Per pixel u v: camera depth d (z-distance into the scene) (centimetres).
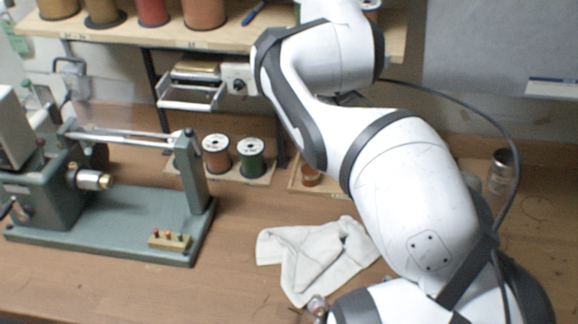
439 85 97.0
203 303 120.9
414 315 47.8
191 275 126.7
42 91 173.2
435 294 48.9
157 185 149.8
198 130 167.5
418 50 137.5
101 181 128.1
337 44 70.4
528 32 90.8
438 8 105.8
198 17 121.0
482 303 48.4
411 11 130.9
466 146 150.9
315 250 129.0
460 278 47.4
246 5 132.3
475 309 48.2
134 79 162.9
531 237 131.2
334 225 133.8
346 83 72.8
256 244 132.9
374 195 51.1
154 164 156.4
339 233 129.3
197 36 121.8
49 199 125.0
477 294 48.8
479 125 149.0
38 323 122.7
